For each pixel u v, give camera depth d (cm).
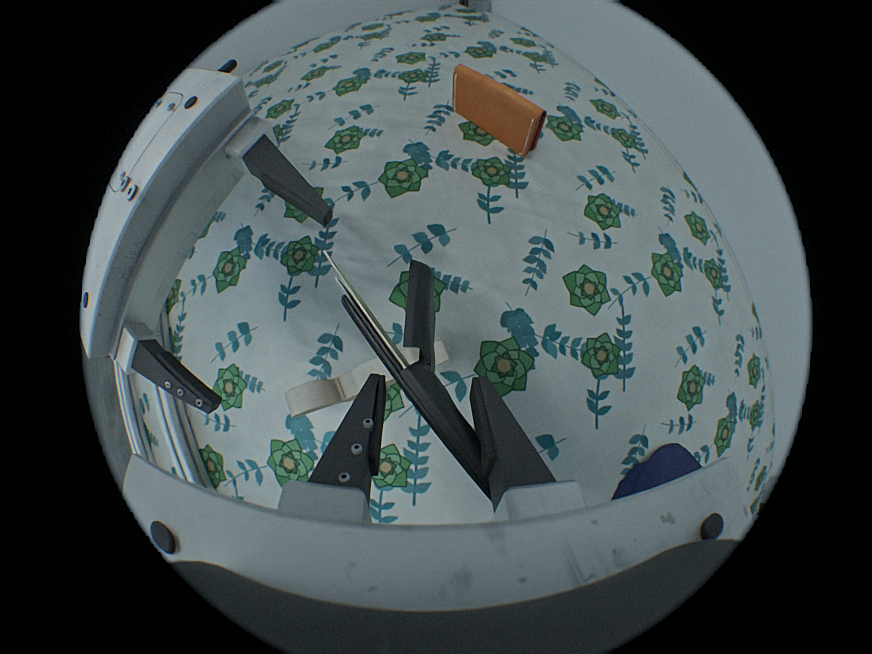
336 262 27.6
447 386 25.5
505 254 27.7
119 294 6.2
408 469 24.1
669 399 25.0
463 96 28.0
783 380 21.4
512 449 7.3
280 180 9.0
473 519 23.2
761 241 21.6
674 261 27.8
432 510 23.3
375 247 27.9
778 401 22.6
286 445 24.3
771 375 24.7
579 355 25.9
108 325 5.8
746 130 13.7
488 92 25.0
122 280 6.2
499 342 26.2
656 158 30.9
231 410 24.8
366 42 36.4
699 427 24.2
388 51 35.2
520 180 29.4
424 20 38.4
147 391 24.8
